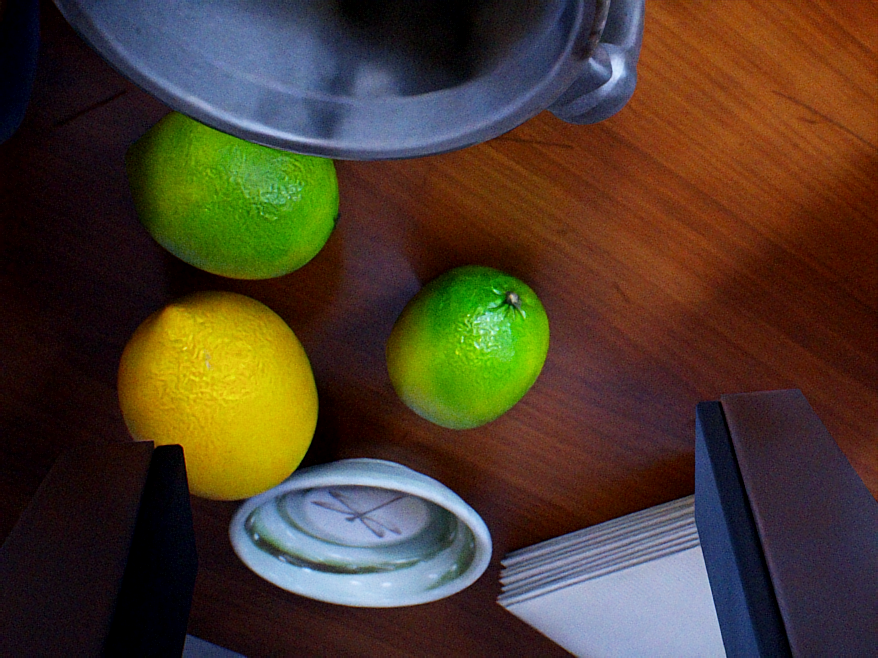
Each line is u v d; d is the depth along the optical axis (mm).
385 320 578
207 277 562
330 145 310
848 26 469
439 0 329
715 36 473
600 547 666
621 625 689
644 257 548
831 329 575
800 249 543
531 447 636
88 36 290
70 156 519
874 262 547
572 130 504
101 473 124
